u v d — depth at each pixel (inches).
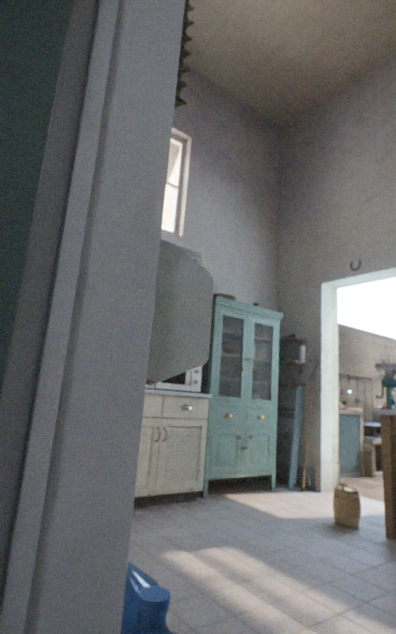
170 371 25.94
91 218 22.40
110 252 22.81
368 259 159.61
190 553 86.68
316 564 85.75
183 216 167.97
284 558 87.74
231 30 162.55
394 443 111.75
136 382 22.63
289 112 205.98
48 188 21.15
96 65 23.47
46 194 21.04
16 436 18.54
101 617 19.68
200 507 123.02
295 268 190.25
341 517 114.68
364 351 256.98
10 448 18.32
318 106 199.07
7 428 18.37
